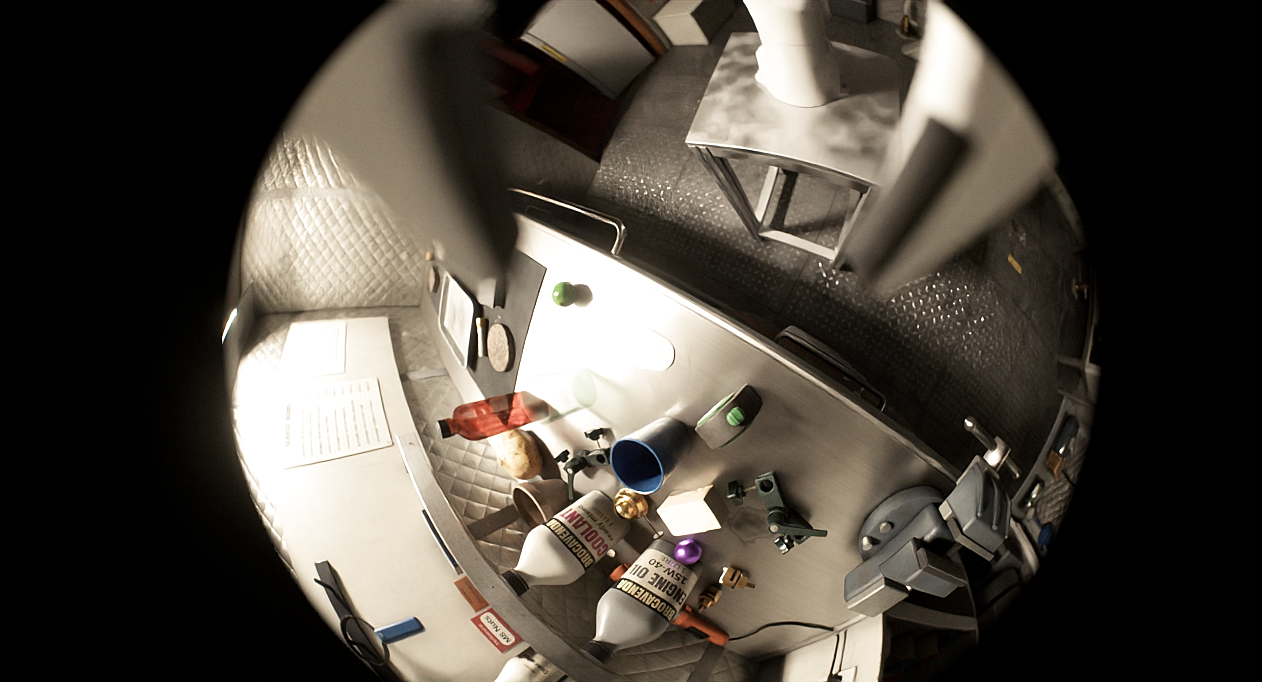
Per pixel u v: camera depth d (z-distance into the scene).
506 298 0.535
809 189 0.957
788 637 0.272
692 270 1.255
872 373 0.902
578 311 0.430
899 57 0.471
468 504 0.461
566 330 0.447
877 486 0.232
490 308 0.577
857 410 0.237
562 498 0.449
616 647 0.187
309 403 0.266
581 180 1.451
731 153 0.424
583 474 0.461
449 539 0.277
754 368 0.304
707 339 0.330
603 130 1.460
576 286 0.429
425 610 0.169
